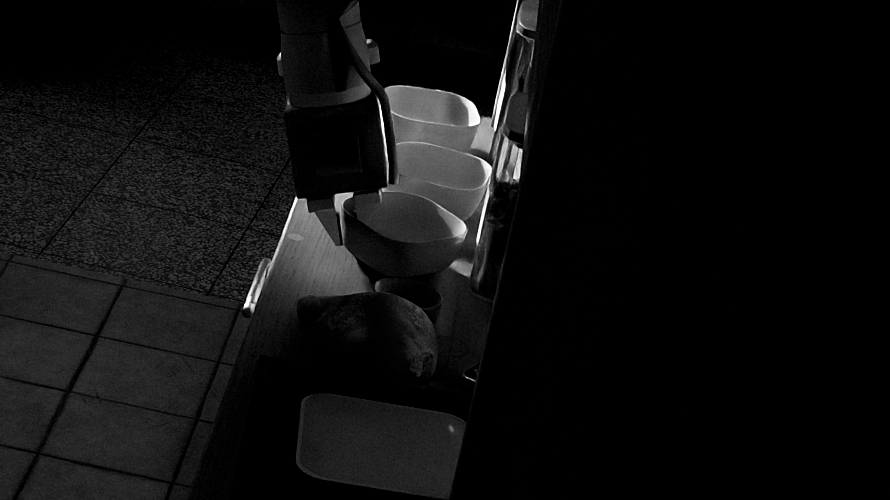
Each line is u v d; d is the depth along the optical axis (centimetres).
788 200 111.5
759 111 109.7
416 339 169.2
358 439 159.6
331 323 169.3
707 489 118.3
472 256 197.5
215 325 354.8
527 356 115.9
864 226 111.8
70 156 407.1
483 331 183.5
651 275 113.6
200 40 482.1
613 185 111.8
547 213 112.6
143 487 303.7
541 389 116.6
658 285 113.8
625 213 112.4
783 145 110.4
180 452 314.8
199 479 151.8
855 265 112.7
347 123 184.0
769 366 115.2
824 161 110.6
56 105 429.4
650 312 114.4
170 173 409.2
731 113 109.9
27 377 325.6
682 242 112.8
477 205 202.8
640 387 116.2
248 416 155.9
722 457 117.5
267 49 485.3
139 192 398.1
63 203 386.8
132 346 342.0
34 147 407.6
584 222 112.7
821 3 107.3
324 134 183.3
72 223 379.7
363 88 184.5
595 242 113.1
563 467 118.4
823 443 116.8
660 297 114.1
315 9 180.8
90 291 356.7
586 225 112.8
